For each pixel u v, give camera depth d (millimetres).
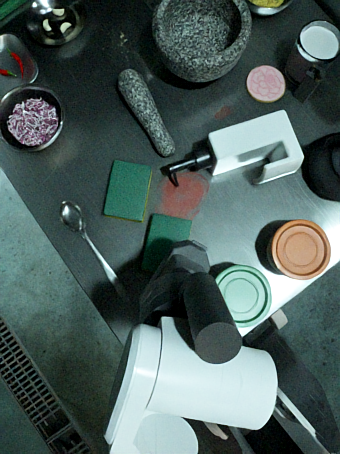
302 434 666
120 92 665
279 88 679
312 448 640
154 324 333
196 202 661
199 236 653
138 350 263
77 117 688
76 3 704
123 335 632
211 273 644
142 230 656
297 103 683
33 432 1415
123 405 262
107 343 1457
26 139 653
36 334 1467
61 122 627
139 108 646
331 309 1455
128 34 709
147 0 715
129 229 657
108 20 715
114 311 638
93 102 691
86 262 651
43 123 656
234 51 573
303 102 679
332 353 1432
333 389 1413
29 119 640
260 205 658
